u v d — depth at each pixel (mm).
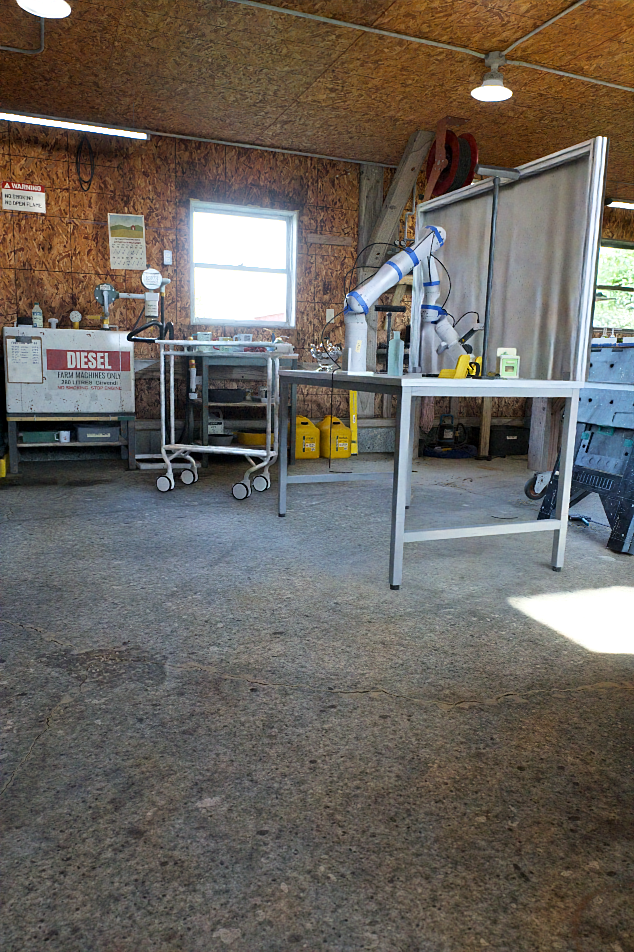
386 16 3510
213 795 1332
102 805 1294
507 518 3803
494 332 3238
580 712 1691
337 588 2565
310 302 6129
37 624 2149
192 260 5833
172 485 4286
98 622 2178
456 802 1331
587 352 2719
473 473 5362
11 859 1150
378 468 5487
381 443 6490
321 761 1455
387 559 2959
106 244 5446
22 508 3744
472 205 3349
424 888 1111
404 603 2424
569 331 2787
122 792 1334
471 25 3580
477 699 1742
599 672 1916
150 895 1081
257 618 2247
